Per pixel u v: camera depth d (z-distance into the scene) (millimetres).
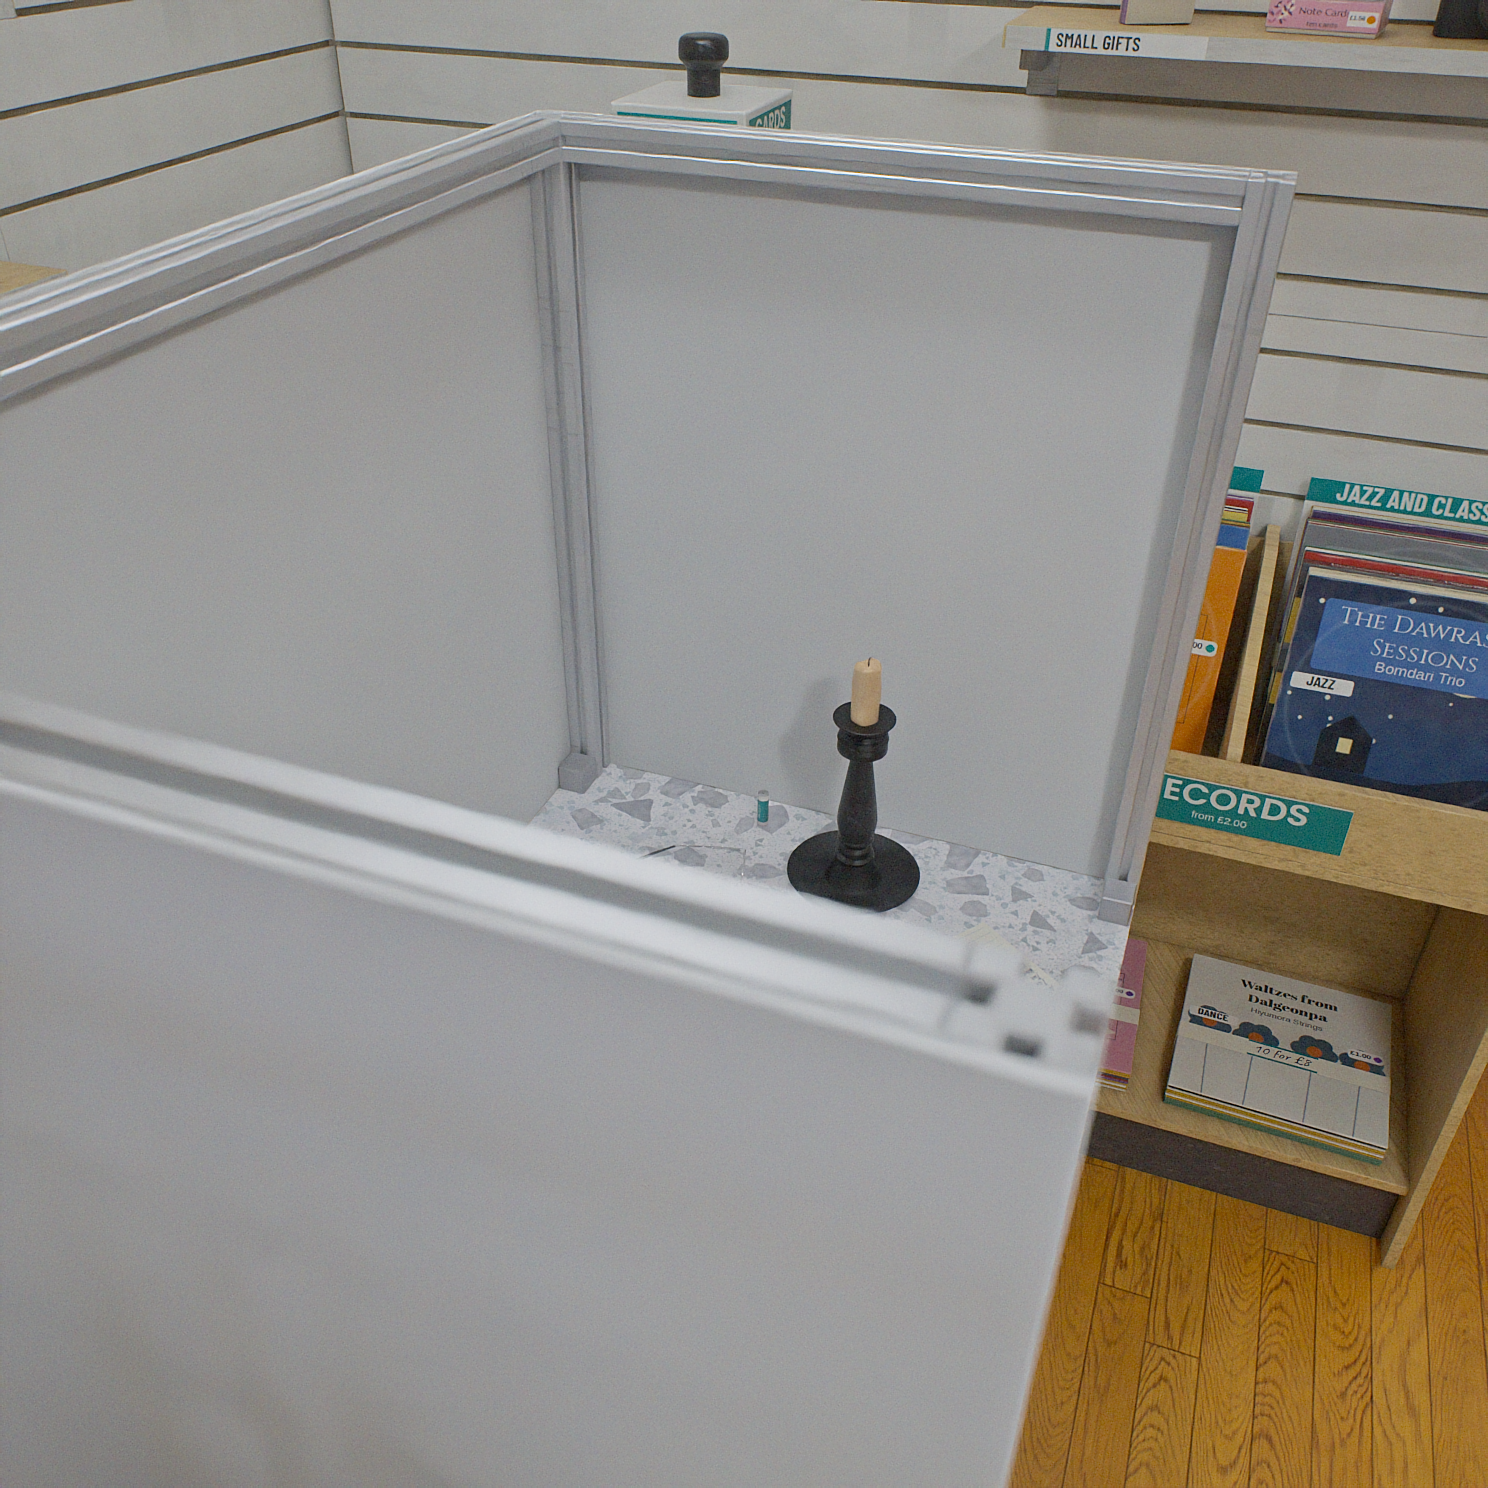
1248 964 2385
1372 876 1729
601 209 1470
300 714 1262
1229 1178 2153
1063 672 1562
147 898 446
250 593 1160
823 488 1549
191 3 1838
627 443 1610
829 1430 466
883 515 1540
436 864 414
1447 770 1772
